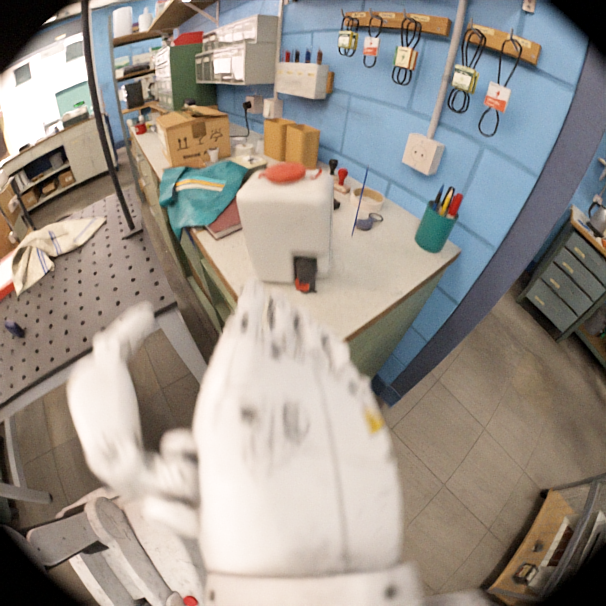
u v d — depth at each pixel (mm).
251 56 620
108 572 308
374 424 94
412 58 361
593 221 1040
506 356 1393
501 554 620
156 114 1495
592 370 1323
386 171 631
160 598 288
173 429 998
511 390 1235
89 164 2355
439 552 694
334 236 529
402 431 1092
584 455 883
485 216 470
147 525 468
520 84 258
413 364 910
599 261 995
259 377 79
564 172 286
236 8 635
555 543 503
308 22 497
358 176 719
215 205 536
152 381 1128
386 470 74
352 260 486
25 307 420
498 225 453
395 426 1108
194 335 1327
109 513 415
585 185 1199
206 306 1350
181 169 597
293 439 65
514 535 675
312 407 82
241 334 97
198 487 52
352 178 733
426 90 417
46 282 480
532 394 1213
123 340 91
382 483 68
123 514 471
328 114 674
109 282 504
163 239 1817
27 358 342
